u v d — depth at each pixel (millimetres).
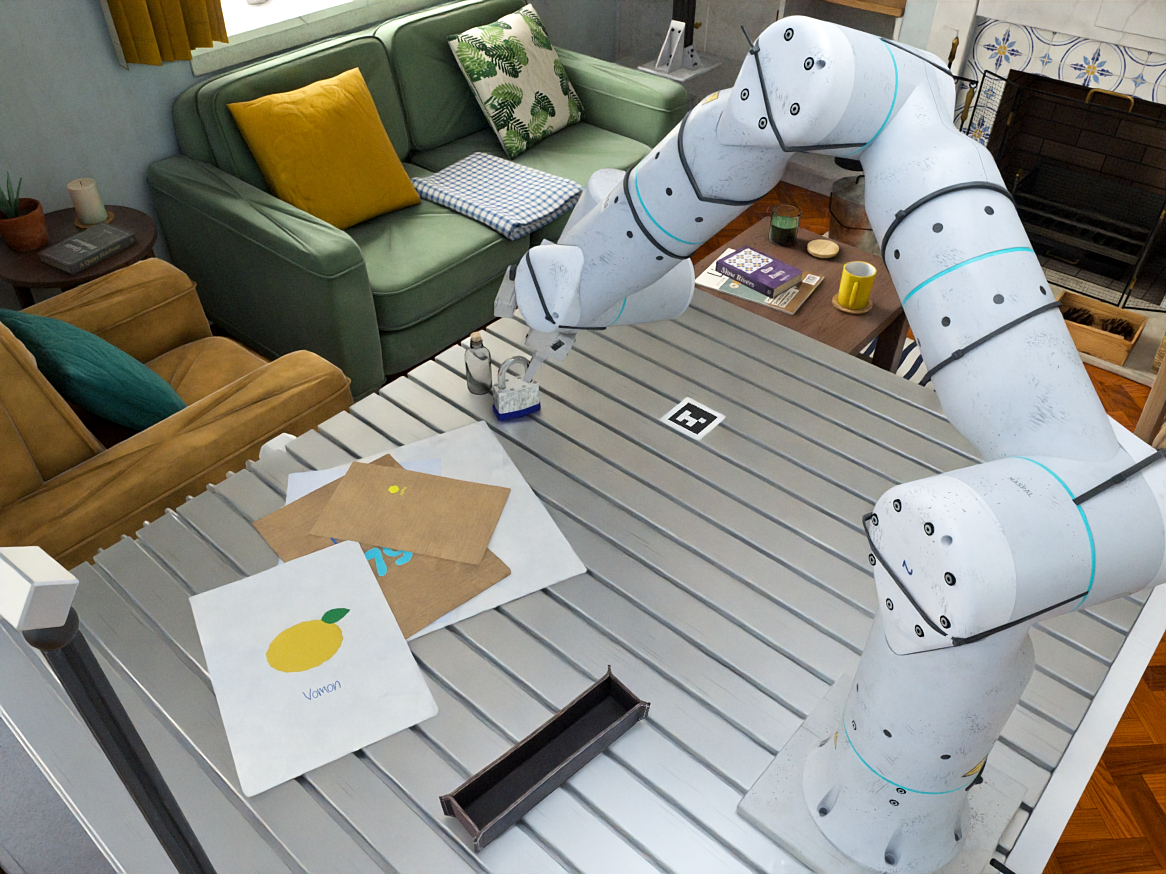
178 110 2572
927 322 723
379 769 971
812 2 3586
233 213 2385
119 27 2393
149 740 985
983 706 708
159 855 892
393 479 1282
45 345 1709
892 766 789
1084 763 967
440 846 899
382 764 964
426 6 3189
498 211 2658
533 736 949
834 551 1190
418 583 1144
